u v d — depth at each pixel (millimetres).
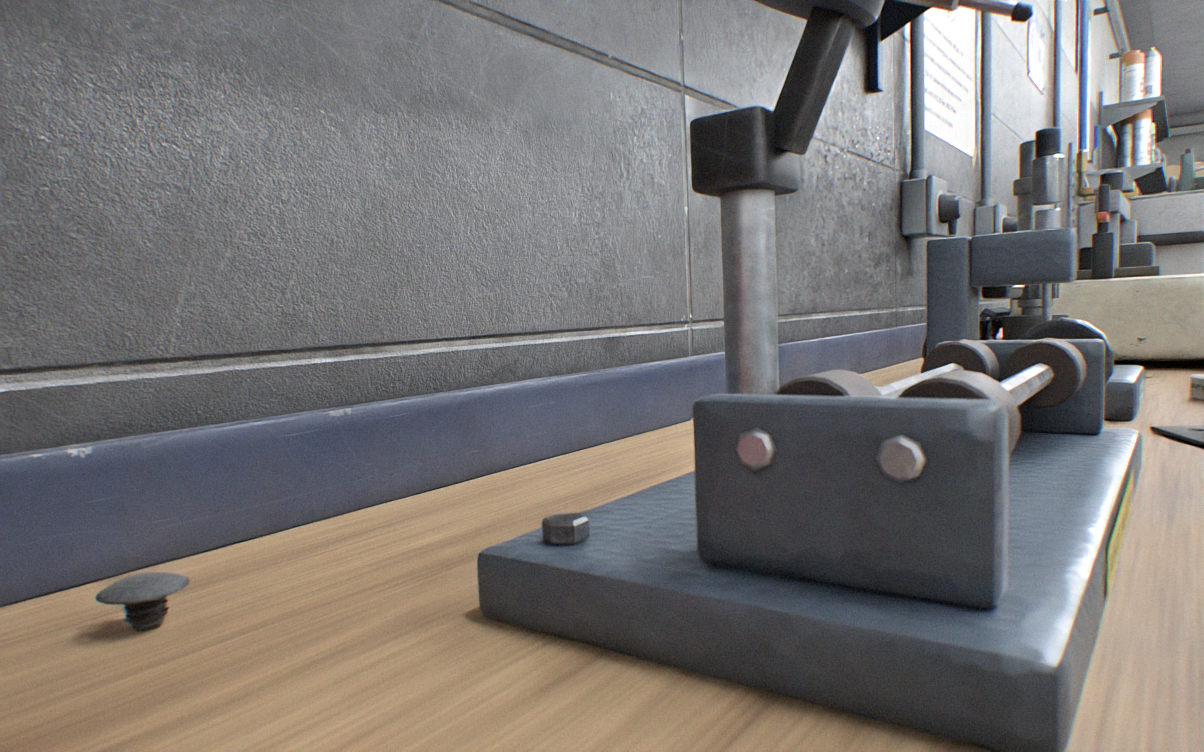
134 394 322
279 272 373
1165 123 3905
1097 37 3525
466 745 167
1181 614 217
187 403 340
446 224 456
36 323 294
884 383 852
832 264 949
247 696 195
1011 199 1883
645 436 569
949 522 171
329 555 311
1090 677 184
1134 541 281
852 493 183
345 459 376
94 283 310
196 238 341
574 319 553
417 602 254
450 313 460
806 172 879
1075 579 186
